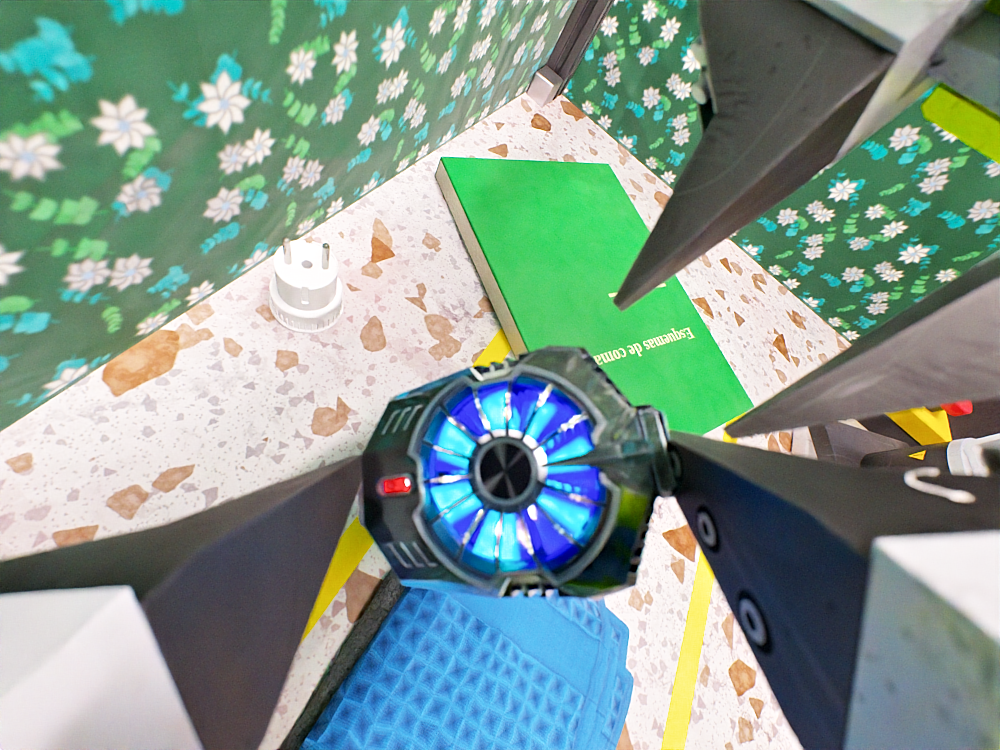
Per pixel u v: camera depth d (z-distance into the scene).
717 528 0.067
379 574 0.207
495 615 0.196
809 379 0.078
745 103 0.076
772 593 0.053
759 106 0.075
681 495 0.082
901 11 0.062
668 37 0.409
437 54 0.259
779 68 0.072
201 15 0.129
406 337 0.271
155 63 0.128
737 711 0.253
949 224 0.396
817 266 0.482
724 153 0.079
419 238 0.311
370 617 0.187
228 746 0.053
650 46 0.421
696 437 0.083
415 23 0.220
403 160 0.321
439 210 0.332
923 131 0.362
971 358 0.061
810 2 0.070
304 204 0.248
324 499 0.084
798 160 0.079
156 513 0.183
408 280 0.291
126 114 0.131
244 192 0.198
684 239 0.085
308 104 0.194
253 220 0.218
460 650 0.185
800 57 0.070
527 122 0.440
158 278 0.190
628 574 0.077
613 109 0.479
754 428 0.081
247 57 0.152
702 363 0.349
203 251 0.202
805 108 0.070
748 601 0.059
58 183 0.128
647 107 0.460
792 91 0.071
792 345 0.465
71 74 0.112
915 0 0.061
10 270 0.133
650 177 0.499
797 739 0.051
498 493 0.085
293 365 0.234
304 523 0.076
